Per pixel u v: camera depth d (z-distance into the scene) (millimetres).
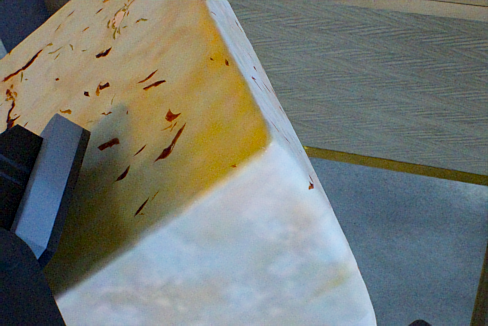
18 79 228
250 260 156
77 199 174
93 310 160
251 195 149
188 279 158
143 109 177
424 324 197
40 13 2239
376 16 1955
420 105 2133
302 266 158
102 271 155
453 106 2102
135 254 154
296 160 150
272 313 163
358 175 2418
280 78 2207
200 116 162
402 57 2028
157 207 154
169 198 153
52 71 217
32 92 218
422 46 1984
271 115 160
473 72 1999
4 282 134
